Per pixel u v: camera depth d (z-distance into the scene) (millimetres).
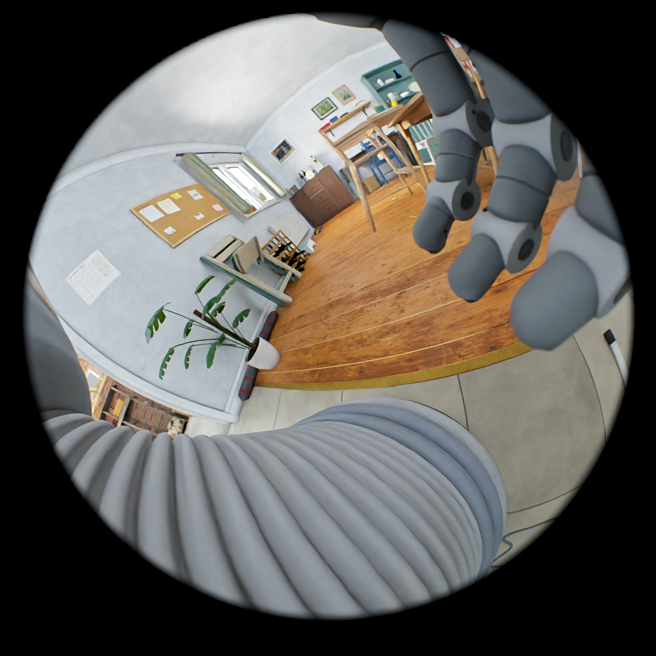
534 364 162
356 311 720
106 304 326
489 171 534
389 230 971
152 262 614
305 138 1666
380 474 93
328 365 636
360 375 512
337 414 245
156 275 637
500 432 155
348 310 762
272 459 88
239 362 1027
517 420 139
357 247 1129
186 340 748
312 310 998
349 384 515
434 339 407
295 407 605
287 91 790
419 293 537
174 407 598
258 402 798
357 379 510
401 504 57
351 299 798
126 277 449
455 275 54
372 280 774
